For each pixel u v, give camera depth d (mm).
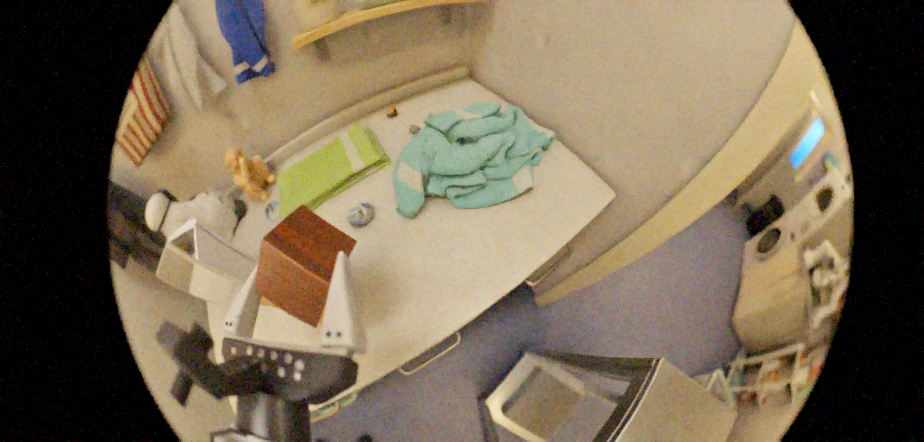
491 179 393
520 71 452
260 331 225
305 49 284
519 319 1097
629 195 390
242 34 130
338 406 264
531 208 375
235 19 96
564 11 271
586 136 412
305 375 78
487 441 439
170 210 122
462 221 356
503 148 363
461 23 462
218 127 227
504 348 1018
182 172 180
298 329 244
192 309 260
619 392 860
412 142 356
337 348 102
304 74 325
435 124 358
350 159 386
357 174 380
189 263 143
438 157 331
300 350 89
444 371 942
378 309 279
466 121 341
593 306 1134
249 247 297
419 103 521
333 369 86
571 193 397
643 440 148
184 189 201
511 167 386
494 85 555
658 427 154
